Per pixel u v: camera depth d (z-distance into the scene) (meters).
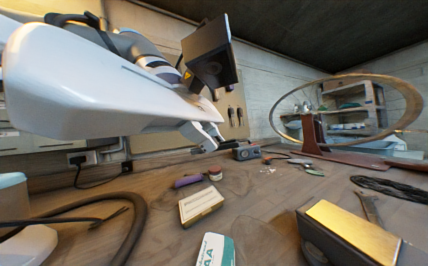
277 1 0.560
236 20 0.643
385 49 1.042
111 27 0.460
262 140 0.787
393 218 0.166
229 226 0.174
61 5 0.399
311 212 0.135
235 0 0.541
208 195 0.236
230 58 0.077
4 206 0.129
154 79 0.076
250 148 0.506
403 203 0.192
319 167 0.365
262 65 0.867
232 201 0.232
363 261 0.091
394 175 0.282
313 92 1.219
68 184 0.367
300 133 1.055
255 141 0.756
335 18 0.680
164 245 0.153
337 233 0.108
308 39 0.838
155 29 0.535
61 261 0.143
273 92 0.909
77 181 0.376
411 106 0.289
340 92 1.286
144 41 0.122
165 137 0.500
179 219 0.195
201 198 0.228
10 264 0.125
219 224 0.179
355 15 0.670
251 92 0.797
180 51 0.583
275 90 0.922
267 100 0.870
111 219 0.208
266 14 0.622
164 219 0.198
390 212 0.177
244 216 0.191
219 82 0.116
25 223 0.111
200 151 0.111
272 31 0.740
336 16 0.667
